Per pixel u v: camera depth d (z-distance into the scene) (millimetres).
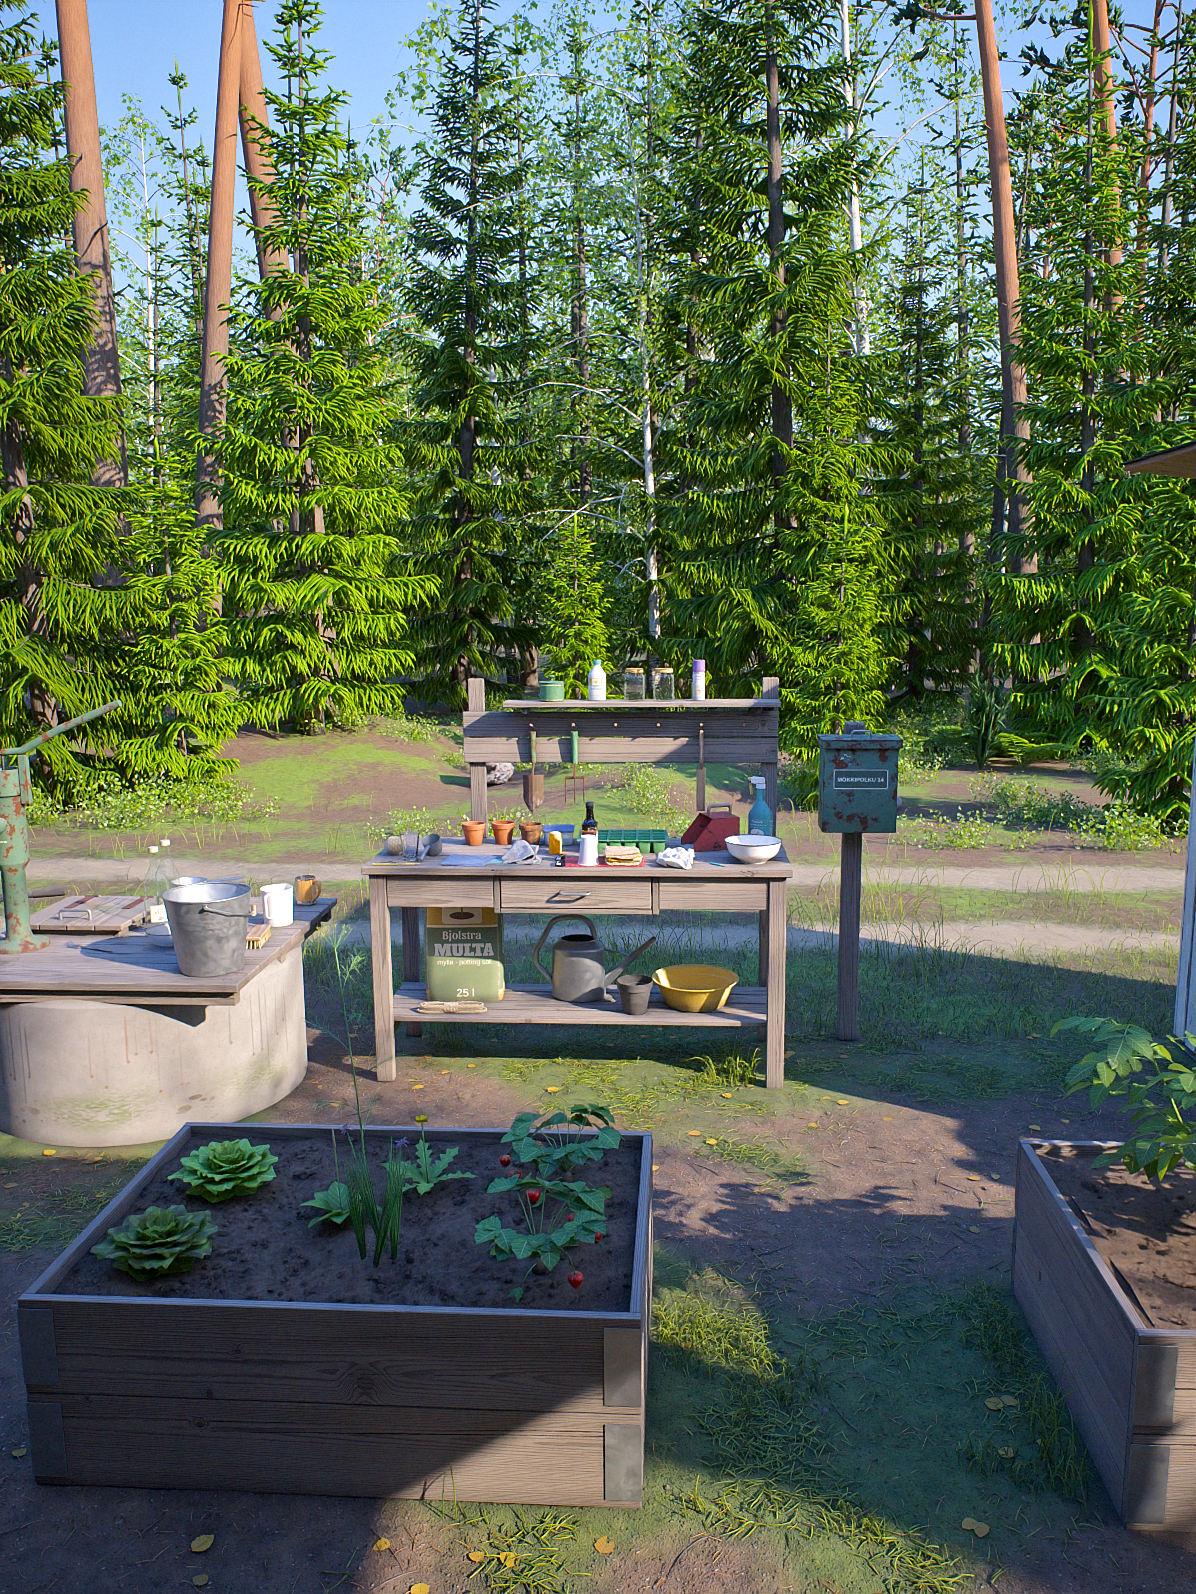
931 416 17582
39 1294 2380
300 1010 4462
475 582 18666
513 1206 2764
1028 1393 2679
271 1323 2336
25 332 9336
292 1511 2353
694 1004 4458
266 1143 3114
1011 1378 2737
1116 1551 2239
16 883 4178
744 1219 3444
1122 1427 2303
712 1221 3434
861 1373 2756
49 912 4522
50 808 10199
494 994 4613
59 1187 3663
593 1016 4447
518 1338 2306
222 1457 2393
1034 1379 2729
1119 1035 2543
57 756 10049
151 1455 2403
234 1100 4111
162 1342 2359
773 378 12774
